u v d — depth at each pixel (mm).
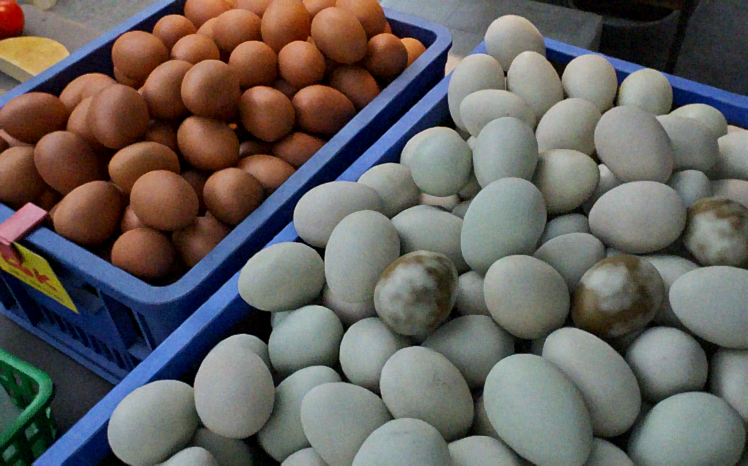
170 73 615
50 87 698
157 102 613
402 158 606
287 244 496
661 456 390
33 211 563
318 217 510
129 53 647
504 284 423
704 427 388
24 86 685
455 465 381
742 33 2442
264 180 596
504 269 425
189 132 601
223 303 501
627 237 481
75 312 640
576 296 445
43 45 1037
